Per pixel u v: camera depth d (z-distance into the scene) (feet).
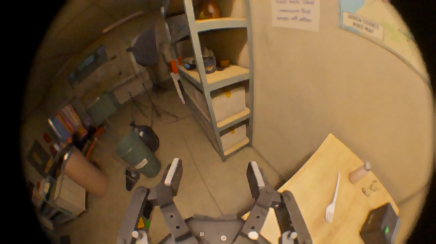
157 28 9.311
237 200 3.647
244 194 3.768
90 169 3.166
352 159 1.113
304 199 0.980
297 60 1.649
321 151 1.338
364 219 0.499
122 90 11.453
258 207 0.240
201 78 2.306
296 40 1.414
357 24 0.388
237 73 2.735
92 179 3.108
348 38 0.654
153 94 11.564
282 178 3.955
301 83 1.844
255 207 0.240
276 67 2.162
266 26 1.698
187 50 6.837
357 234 0.428
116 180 4.344
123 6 3.102
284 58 1.863
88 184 2.796
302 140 2.459
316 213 0.834
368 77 0.683
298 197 1.013
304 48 1.388
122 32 6.884
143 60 4.560
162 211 0.199
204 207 3.561
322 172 1.135
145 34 3.669
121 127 7.923
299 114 2.242
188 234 0.165
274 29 1.610
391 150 0.547
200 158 5.032
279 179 3.951
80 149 5.507
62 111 2.387
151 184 4.253
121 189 3.996
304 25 1.100
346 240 0.462
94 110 8.627
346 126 1.332
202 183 4.216
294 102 2.222
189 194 3.929
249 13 1.734
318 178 1.099
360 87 0.870
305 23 1.060
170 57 9.603
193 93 4.314
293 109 2.335
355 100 1.030
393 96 0.387
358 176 0.798
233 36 2.670
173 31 7.831
